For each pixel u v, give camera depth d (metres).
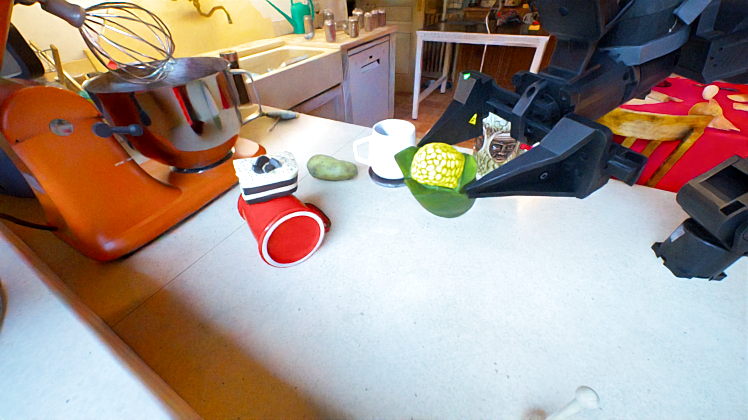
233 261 0.404
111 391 0.173
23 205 0.529
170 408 0.169
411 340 0.308
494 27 2.160
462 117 0.253
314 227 0.390
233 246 0.427
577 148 0.172
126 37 1.258
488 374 0.279
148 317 0.340
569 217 0.449
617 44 0.207
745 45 0.187
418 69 2.618
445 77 3.383
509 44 2.153
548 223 0.440
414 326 0.320
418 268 0.382
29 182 0.382
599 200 0.478
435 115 3.028
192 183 0.501
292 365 0.292
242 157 0.568
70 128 0.348
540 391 0.266
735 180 0.295
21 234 0.465
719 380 0.267
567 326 0.313
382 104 2.406
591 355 0.289
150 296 0.363
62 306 0.221
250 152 0.583
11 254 0.267
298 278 0.377
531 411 0.254
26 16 1.018
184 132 0.443
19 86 0.319
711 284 0.346
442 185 0.206
